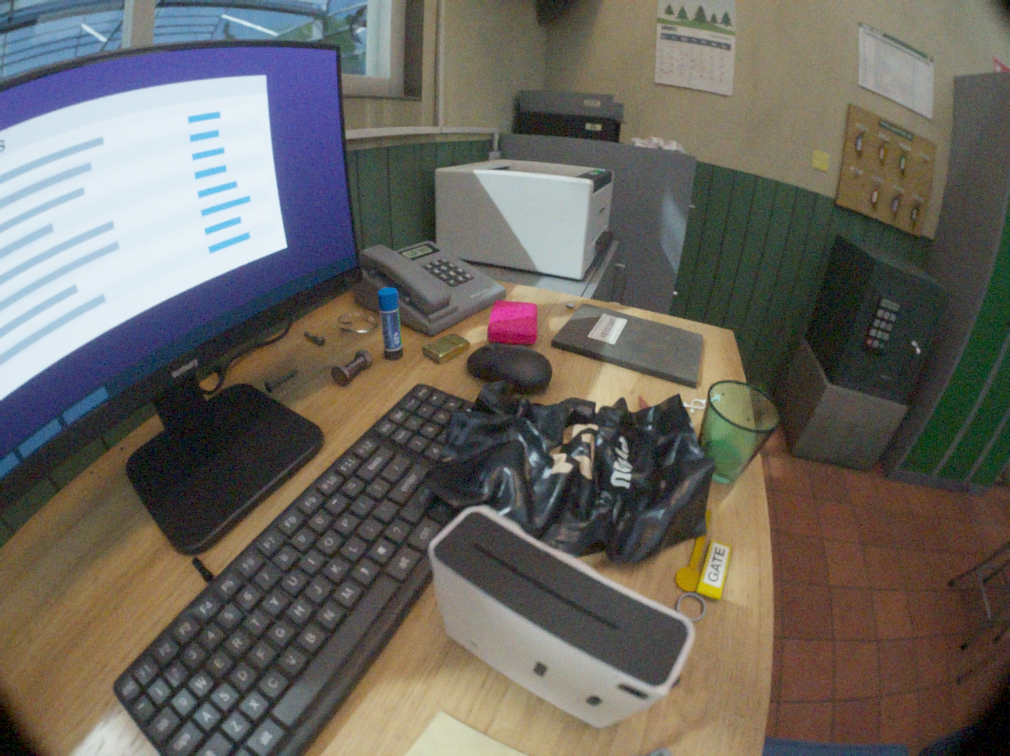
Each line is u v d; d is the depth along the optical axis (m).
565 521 0.309
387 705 0.178
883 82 0.810
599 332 0.584
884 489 1.083
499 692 0.192
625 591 0.150
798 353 1.475
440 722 0.170
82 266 0.173
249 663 0.172
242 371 0.487
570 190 0.753
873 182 1.031
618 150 1.065
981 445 0.803
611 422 0.361
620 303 1.225
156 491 0.281
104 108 0.150
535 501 0.302
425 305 0.574
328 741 0.148
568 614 0.141
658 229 1.130
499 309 0.603
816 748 0.218
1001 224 0.513
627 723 0.167
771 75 1.061
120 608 0.178
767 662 0.184
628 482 0.306
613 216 1.169
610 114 1.101
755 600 0.232
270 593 0.221
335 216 0.396
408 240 0.884
